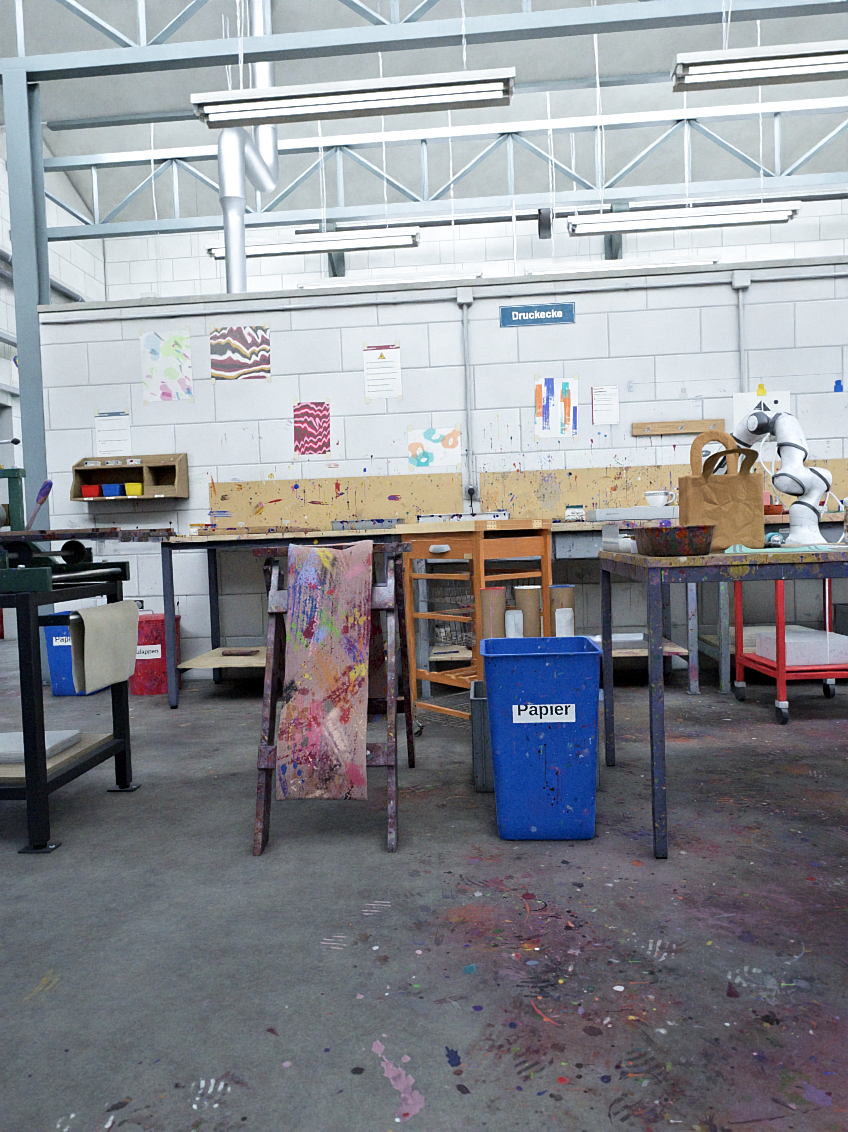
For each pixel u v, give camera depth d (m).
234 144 4.621
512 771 2.042
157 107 6.283
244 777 2.699
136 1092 1.164
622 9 4.283
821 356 4.244
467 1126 1.074
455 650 4.070
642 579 1.965
